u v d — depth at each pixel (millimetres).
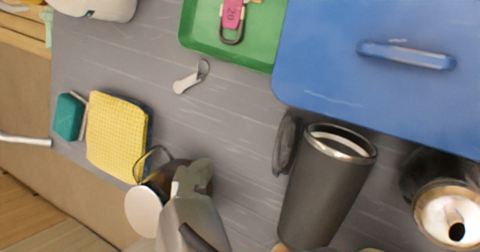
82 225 2186
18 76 2342
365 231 420
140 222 446
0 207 2187
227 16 458
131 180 577
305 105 316
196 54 509
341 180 340
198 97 519
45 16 1306
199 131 529
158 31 539
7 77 2419
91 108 603
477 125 251
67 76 678
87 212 2178
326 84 303
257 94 467
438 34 254
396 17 267
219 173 522
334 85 300
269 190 481
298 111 440
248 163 492
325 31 296
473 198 252
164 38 535
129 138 561
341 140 411
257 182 489
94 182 2090
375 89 283
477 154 254
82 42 638
